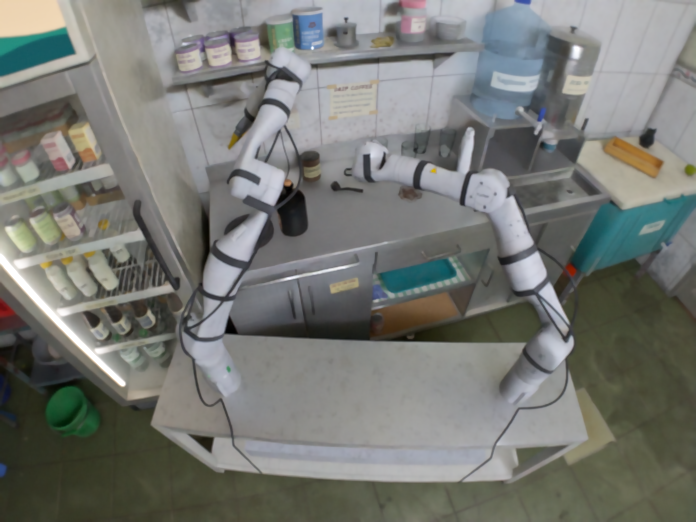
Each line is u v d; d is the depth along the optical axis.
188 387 1.100
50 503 1.371
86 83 0.630
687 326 1.944
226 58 1.059
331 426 1.019
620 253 1.815
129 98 0.821
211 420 1.030
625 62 1.632
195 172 1.528
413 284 1.720
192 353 0.858
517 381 0.965
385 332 1.882
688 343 1.863
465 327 2.031
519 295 0.837
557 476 1.463
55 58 0.573
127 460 1.545
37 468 1.474
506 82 1.288
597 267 1.846
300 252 1.269
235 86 1.315
